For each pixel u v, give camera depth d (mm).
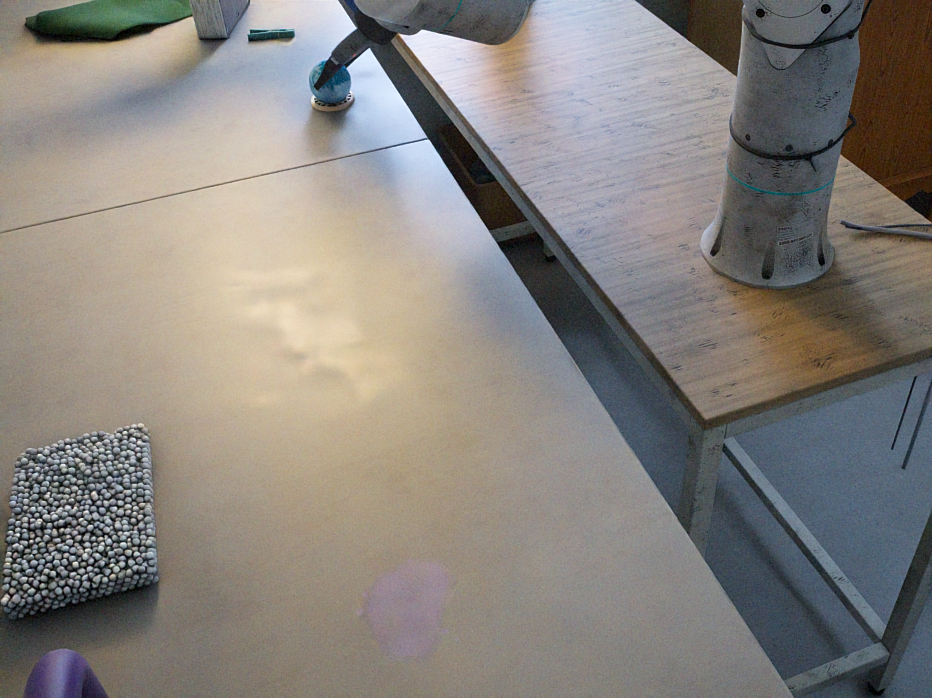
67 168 1320
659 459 2087
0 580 815
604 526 824
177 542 835
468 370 977
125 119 1417
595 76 1619
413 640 751
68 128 1405
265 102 1433
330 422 933
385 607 775
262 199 1236
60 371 1009
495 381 963
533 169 1412
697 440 1054
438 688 721
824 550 1730
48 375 1006
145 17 1660
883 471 2029
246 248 1157
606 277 1214
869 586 1825
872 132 2244
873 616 1627
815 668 1562
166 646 760
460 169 2618
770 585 1838
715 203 1322
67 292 1111
